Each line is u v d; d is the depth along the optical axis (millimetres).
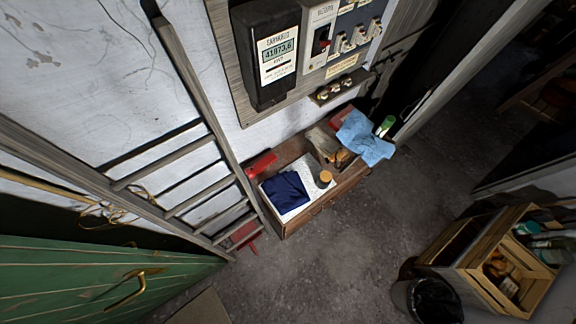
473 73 1205
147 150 641
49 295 449
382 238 1710
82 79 412
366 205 1845
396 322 1442
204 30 479
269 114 854
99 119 488
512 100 2203
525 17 819
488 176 1989
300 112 1039
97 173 537
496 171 2017
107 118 497
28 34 328
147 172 588
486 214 1503
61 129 455
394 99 1941
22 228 582
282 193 1000
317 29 566
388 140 1180
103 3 351
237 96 669
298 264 1614
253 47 461
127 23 389
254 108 716
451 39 1406
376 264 1617
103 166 589
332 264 1615
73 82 407
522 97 2127
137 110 527
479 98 2492
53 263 368
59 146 479
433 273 1397
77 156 522
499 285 1116
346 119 1186
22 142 374
